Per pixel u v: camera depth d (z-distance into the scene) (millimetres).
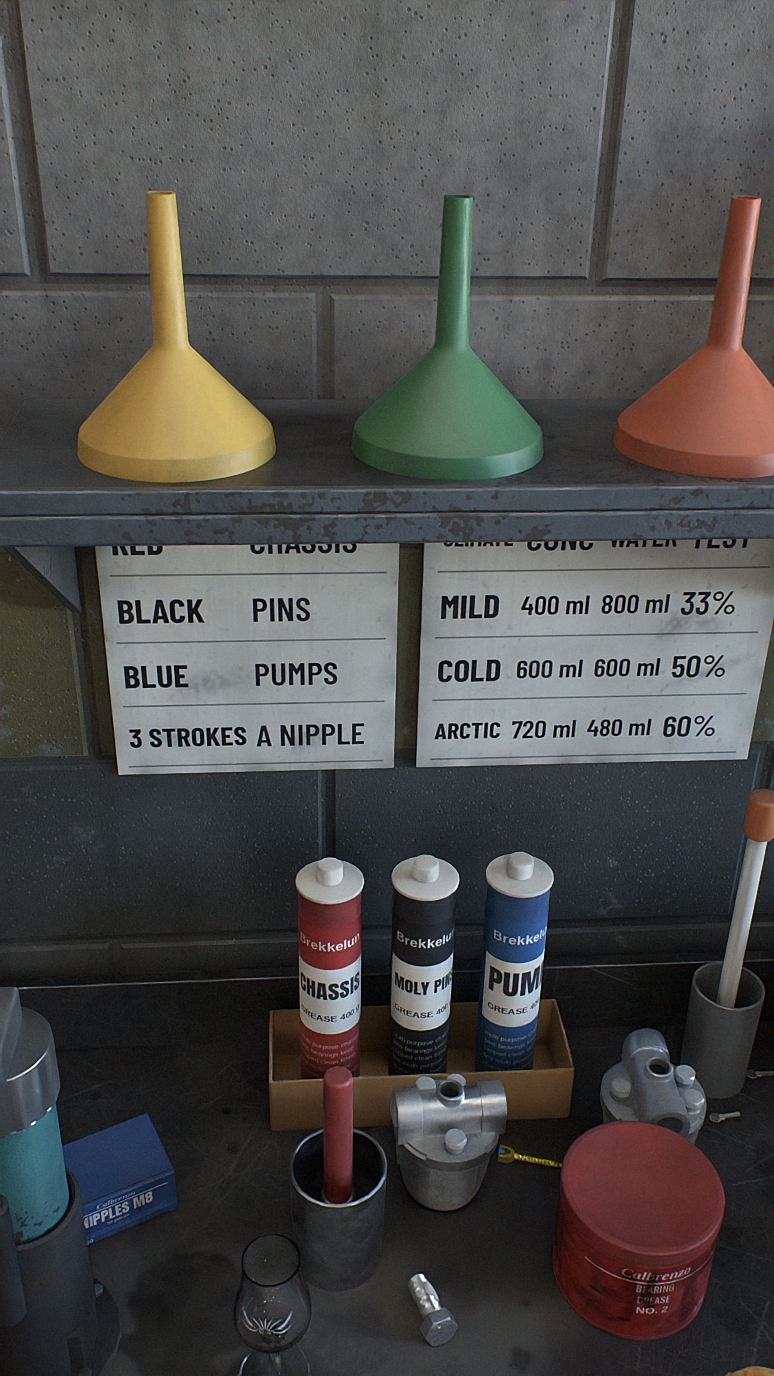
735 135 883
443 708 1087
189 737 1081
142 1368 934
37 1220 849
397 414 809
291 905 1187
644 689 1093
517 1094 1125
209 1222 1042
